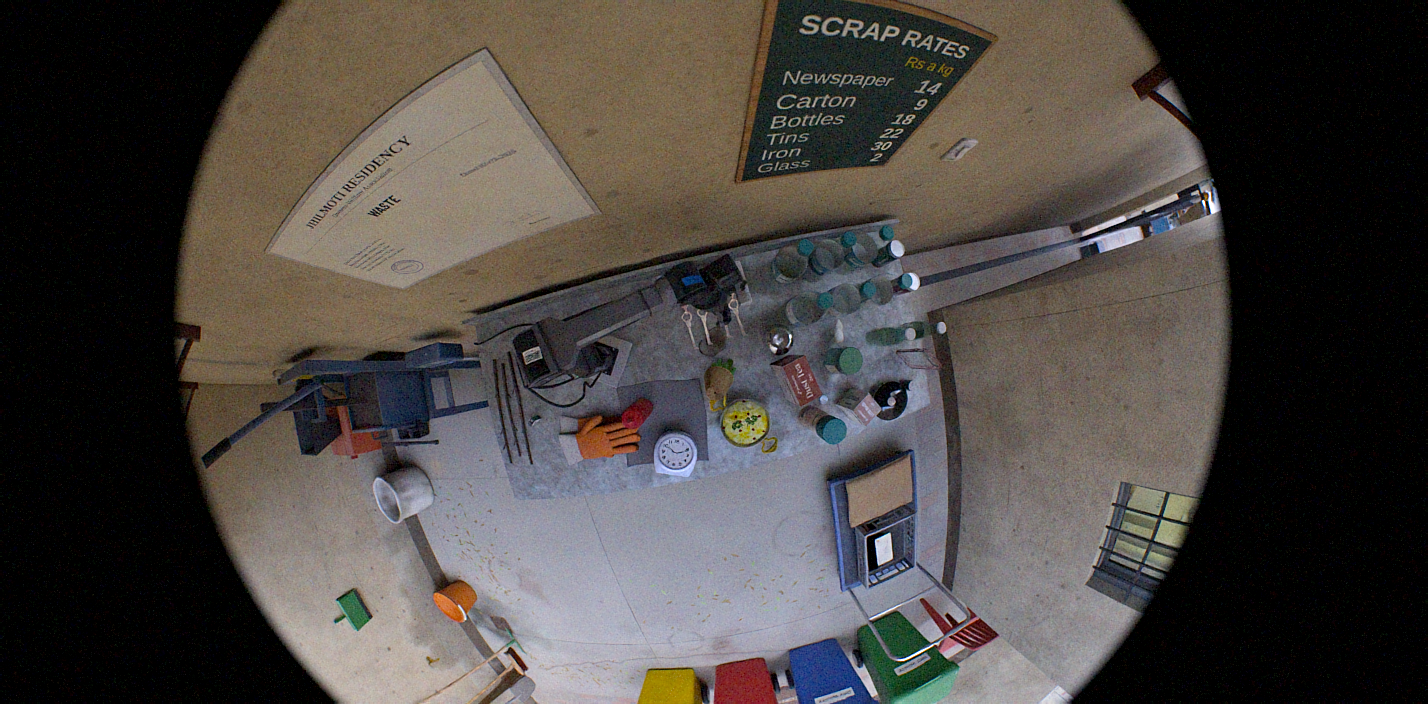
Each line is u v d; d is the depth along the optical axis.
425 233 0.386
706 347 0.907
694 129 0.377
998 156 0.511
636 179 0.468
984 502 1.249
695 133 0.387
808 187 0.624
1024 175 0.622
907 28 0.200
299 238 0.203
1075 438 0.664
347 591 0.608
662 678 1.381
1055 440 0.784
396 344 0.932
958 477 1.529
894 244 0.800
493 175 0.336
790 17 0.203
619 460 0.877
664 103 0.316
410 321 0.753
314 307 0.384
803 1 0.183
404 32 0.102
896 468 1.438
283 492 0.505
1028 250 1.800
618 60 0.236
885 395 0.831
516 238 0.526
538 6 0.148
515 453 0.877
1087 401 0.618
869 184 0.647
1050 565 0.605
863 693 0.864
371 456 1.396
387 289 0.502
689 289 0.515
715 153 0.445
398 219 0.319
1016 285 1.442
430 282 0.567
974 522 1.313
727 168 0.496
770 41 0.234
